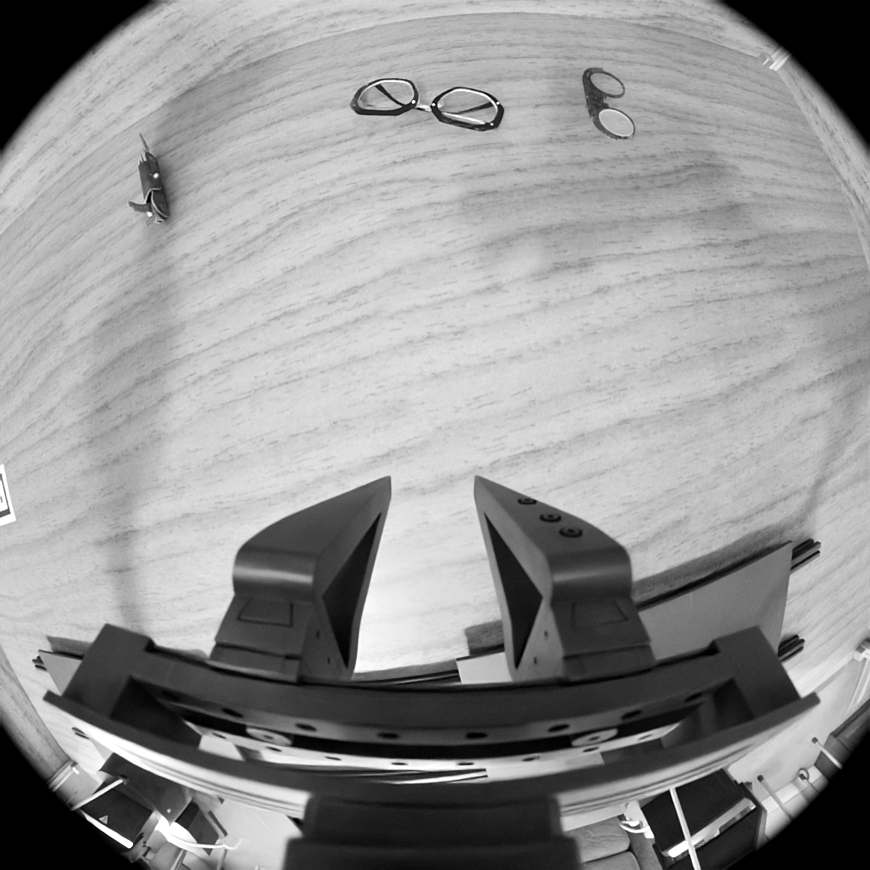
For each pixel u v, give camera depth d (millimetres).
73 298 284
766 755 1117
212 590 305
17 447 299
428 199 277
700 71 253
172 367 290
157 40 172
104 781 221
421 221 279
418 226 279
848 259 268
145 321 286
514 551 93
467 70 264
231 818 310
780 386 284
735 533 296
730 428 288
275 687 52
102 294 284
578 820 300
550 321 284
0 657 318
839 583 301
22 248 278
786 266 273
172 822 232
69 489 301
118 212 277
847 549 297
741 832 119
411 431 292
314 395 290
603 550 72
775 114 253
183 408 292
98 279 283
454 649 306
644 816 196
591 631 62
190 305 285
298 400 291
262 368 289
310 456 294
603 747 62
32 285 282
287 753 62
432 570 300
